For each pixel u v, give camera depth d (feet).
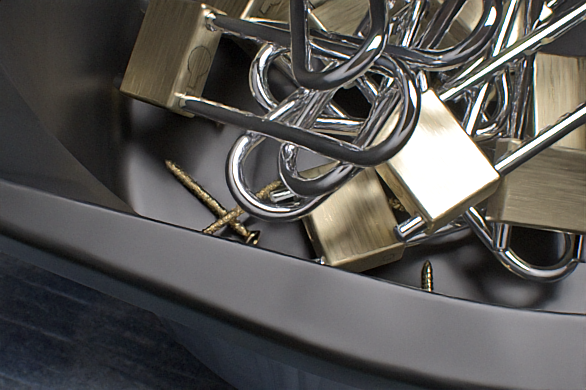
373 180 1.664
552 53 1.675
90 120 1.670
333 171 1.486
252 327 0.798
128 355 1.692
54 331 1.701
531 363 0.793
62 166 0.983
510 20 1.593
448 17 1.501
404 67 1.430
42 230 0.816
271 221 1.546
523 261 1.608
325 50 1.499
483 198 1.518
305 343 0.794
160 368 1.687
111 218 0.820
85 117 1.643
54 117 1.432
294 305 0.802
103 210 0.822
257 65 1.615
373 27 1.421
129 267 0.809
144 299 0.821
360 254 1.621
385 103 1.489
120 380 1.680
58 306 1.713
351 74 1.410
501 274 1.686
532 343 0.797
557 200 1.587
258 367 1.310
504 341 0.797
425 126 1.510
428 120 1.513
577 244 1.613
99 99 1.714
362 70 1.410
